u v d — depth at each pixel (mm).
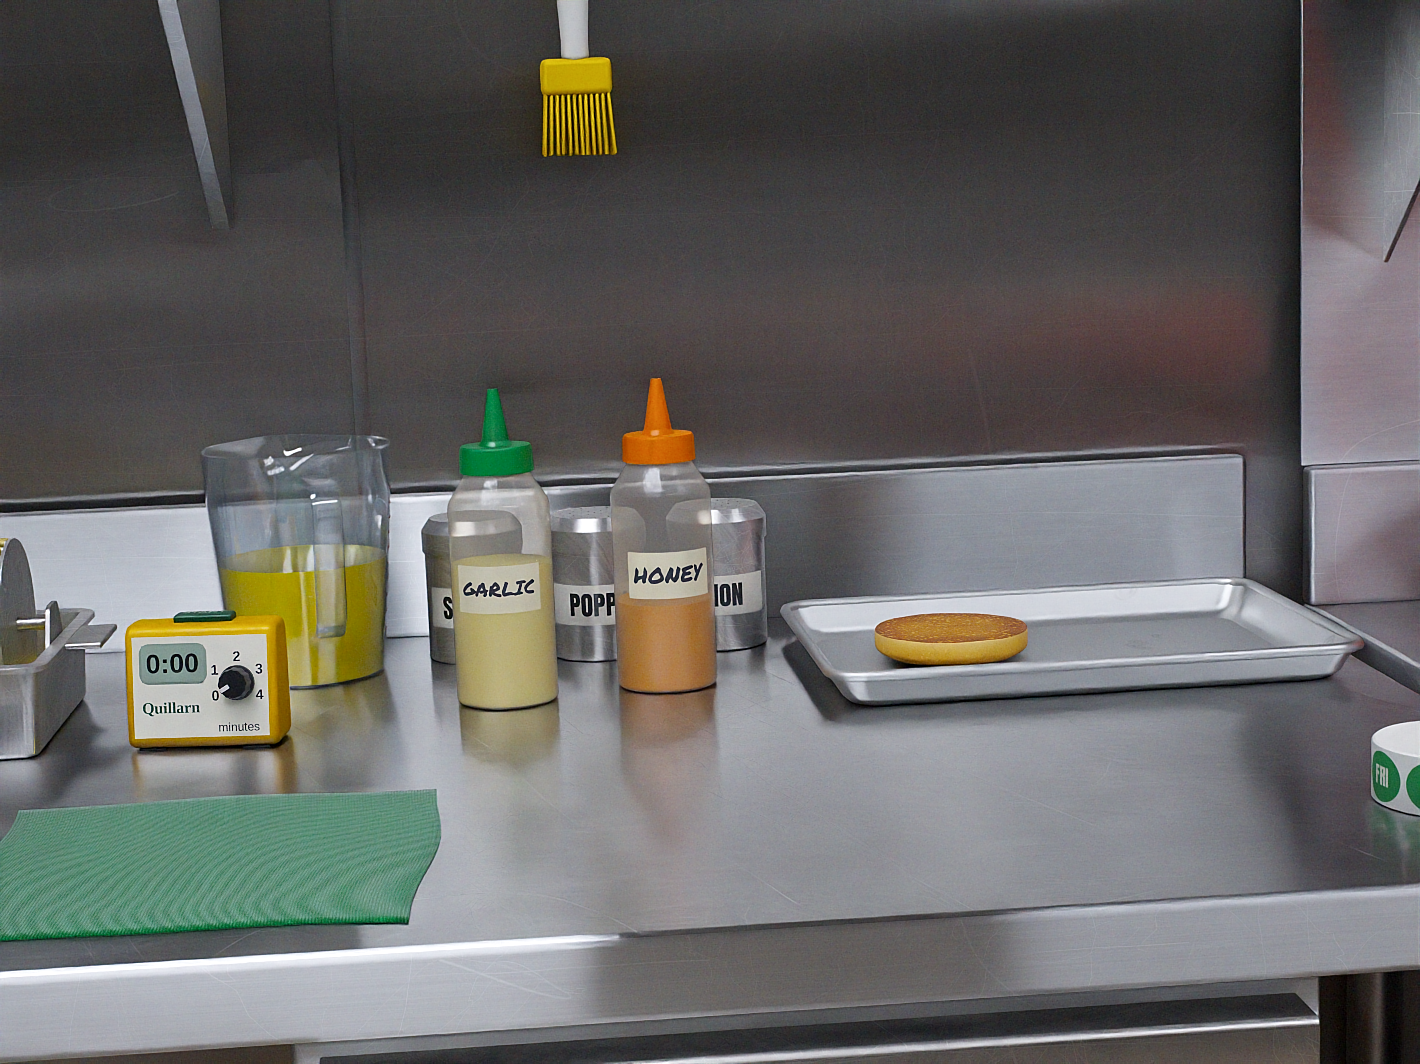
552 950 1008
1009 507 1693
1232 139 1706
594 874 1099
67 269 1650
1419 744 1158
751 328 1697
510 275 1677
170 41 1429
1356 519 1706
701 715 1404
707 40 1664
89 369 1662
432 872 1111
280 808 1228
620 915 1038
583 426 1697
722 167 1678
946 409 1718
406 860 1127
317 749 1356
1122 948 1030
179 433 1674
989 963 1026
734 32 1665
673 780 1260
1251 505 1748
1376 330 1703
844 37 1672
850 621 1615
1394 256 1696
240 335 1667
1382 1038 1715
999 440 1725
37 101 1632
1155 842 1116
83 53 1629
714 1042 1026
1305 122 1676
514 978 1008
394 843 1156
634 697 1458
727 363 1699
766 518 1679
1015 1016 1044
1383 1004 1711
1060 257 1708
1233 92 1701
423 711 1441
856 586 1692
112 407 1667
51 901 1085
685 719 1396
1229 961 1035
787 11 1666
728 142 1676
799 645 1593
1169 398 1731
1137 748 1290
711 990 1017
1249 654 1408
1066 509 1697
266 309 1666
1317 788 1198
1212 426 1737
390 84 1650
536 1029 1033
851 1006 1025
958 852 1112
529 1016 1012
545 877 1097
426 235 1668
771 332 1699
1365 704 1370
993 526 1694
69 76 1631
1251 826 1136
